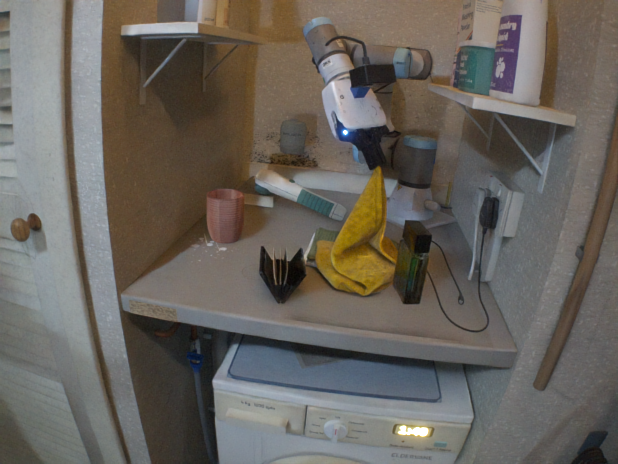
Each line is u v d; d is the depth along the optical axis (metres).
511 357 0.615
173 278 0.744
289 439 0.821
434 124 1.217
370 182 0.761
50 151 0.568
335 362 0.860
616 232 0.515
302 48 1.193
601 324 0.568
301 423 0.791
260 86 1.251
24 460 0.979
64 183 0.585
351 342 0.643
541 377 0.585
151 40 0.663
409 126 1.231
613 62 0.438
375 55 0.808
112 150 0.610
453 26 1.106
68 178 0.591
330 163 1.307
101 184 0.604
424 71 0.971
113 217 0.641
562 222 0.527
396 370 0.847
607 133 0.472
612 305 0.554
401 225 1.063
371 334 0.638
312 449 0.823
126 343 0.720
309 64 1.207
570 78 0.519
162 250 0.841
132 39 0.604
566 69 0.532
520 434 0.666
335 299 0.725
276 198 1.166
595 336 0.577
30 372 0.814
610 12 0.417
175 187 0.867
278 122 1.283
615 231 0.515
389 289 0.770
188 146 0.904
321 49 0.768
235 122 1.212
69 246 0.624
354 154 1.149
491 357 0.620
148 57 0.666
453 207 1.232
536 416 0.647
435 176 1.273
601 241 0.495
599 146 0.480
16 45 0.532
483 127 0.979
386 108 1.074
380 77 0.687
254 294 0.720
